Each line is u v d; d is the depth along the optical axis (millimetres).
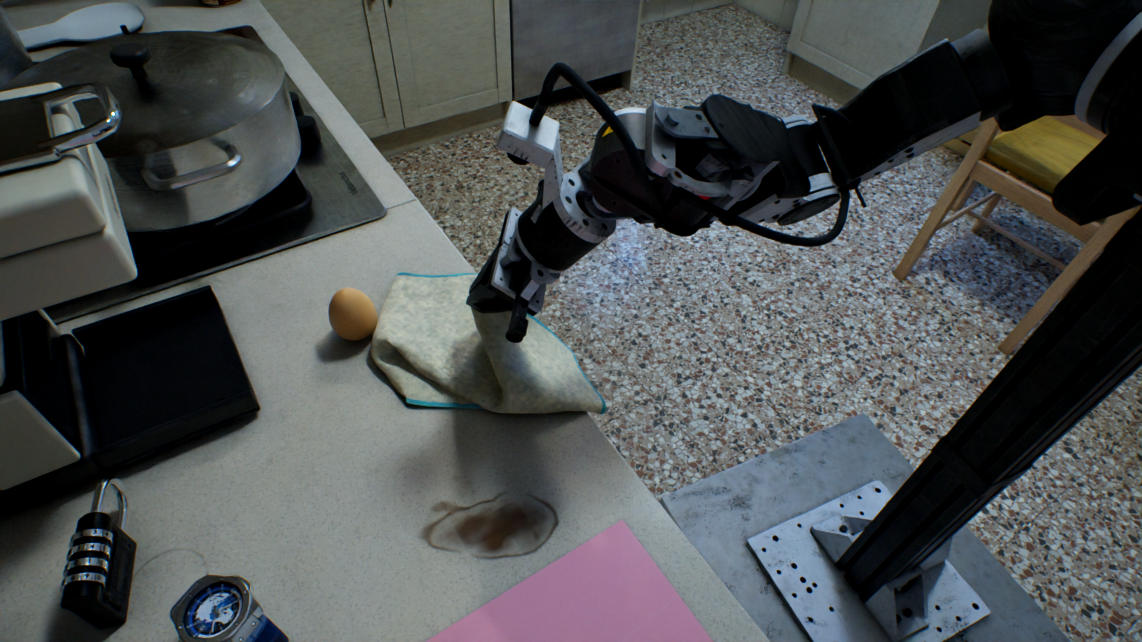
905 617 845
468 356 574
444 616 432
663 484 1513
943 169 2499
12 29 766
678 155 461
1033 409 558
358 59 2064
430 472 505
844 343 1846
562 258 473
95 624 411
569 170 2387
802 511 962
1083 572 1409
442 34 2167
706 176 471
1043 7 441
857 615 852
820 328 1883
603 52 2593
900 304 1968
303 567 450
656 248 2101
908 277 2055
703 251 2100
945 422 1670
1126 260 459
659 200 422
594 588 447
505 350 549
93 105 587
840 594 870
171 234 676
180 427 495
